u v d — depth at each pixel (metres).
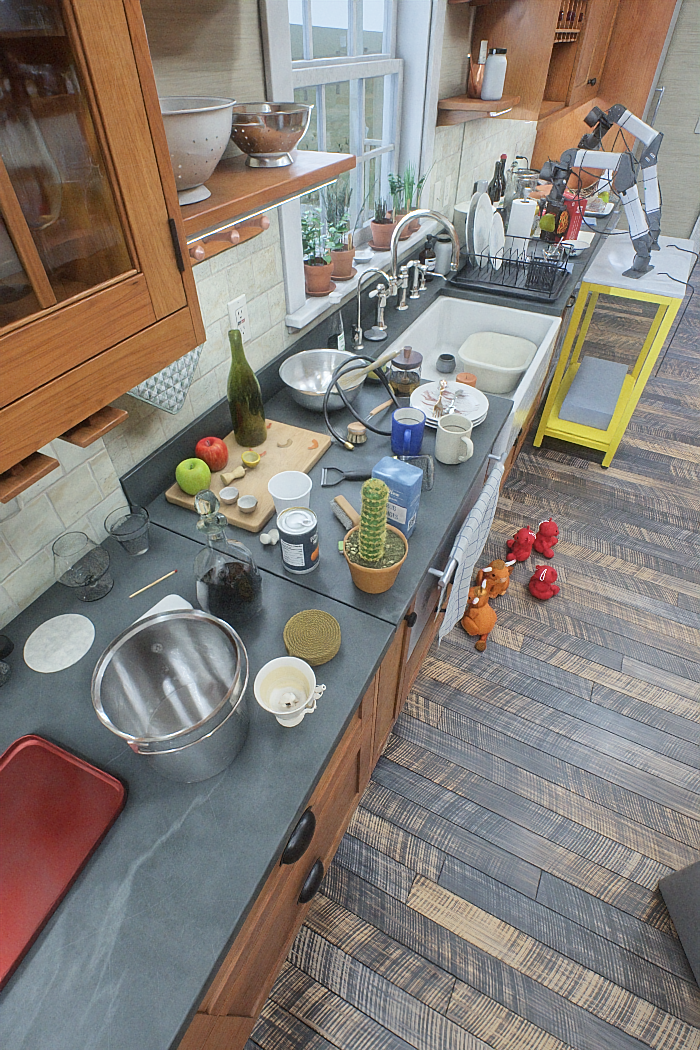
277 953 1.120
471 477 1.215
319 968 1.270
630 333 3.840
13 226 0.431
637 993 1.224
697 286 4.530
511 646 1.930
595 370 2.926
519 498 2.523
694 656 1.888
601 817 1.509
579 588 2.122
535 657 1.895
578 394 2.739
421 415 1.249
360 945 1.302
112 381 0.576
